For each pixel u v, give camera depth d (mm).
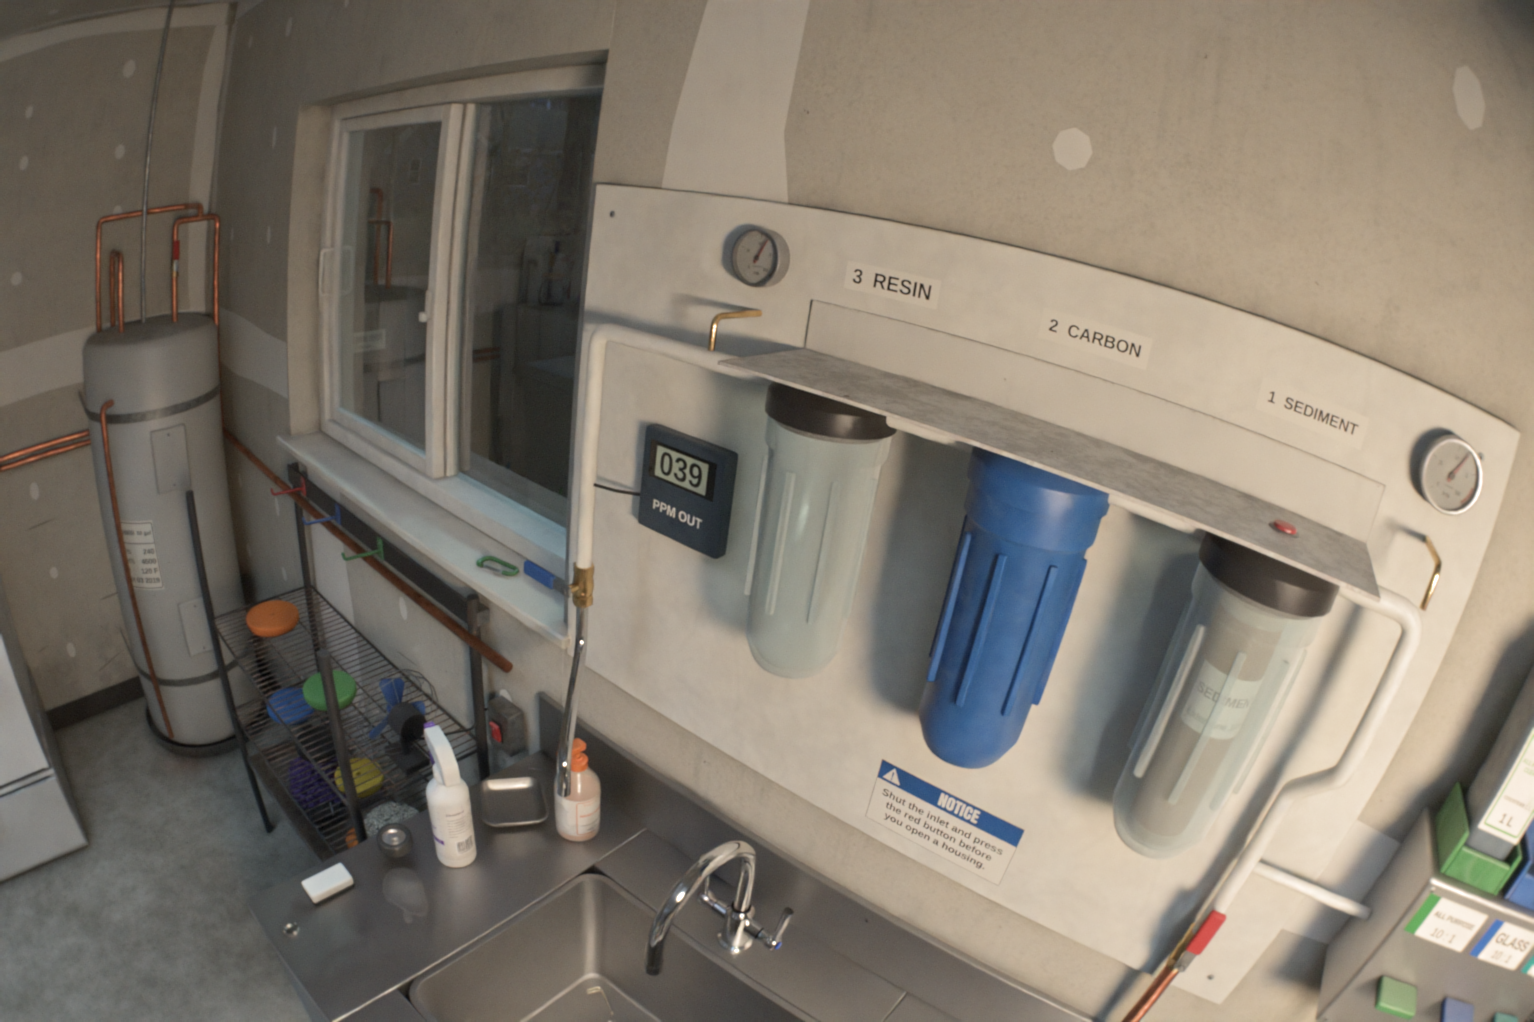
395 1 1240
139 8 1517
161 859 1843
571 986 1248
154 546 1986
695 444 989
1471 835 452
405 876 1111
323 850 1770
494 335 3758
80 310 1864
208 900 1780
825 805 1044
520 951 1107
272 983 1611
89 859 1708
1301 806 647
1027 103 671
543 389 3636
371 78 1339
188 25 1729
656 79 926
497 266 3612
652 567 1126
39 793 1558
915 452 836
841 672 971
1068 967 885
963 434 642
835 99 792
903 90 743
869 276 812
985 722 719
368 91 1411
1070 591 680
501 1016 1112
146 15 1565
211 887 1828
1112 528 724
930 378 799
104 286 1914
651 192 957
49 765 1619
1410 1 380
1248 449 619
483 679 1552
